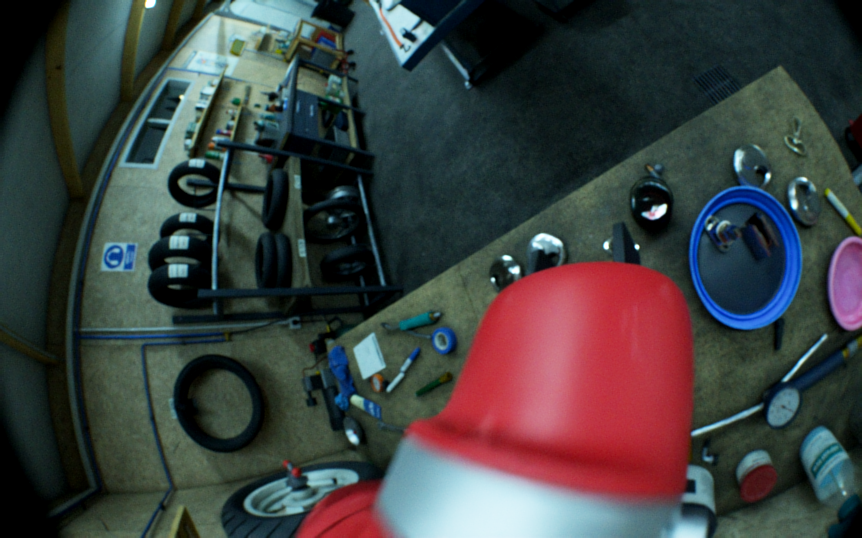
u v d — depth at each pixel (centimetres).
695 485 19.7
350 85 291.2
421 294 62.9
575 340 5.4
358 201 231.9
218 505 63.0
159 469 65.7
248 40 234.5
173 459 76.5
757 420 18.0
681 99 80.5
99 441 39.7
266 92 223.7
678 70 77.8
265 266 142.2
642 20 82.6
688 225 28.3
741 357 21.9
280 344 165.5
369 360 78.1
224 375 127.4
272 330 165.3
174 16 100.9
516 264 44.8
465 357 54.3
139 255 104.0
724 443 21.1
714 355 25.0
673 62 78.4
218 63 189.3
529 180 137.9
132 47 60.4
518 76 138.8
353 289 173.5
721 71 62.4
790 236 16.1
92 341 60.4
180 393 90.3
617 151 106.0
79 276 60.2
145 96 112.7
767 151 18.0
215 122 176.7
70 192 52.0
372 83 252.5
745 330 21.9
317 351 158.8
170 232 101.2
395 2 105.3
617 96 102.2
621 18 90.4
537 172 134.6
